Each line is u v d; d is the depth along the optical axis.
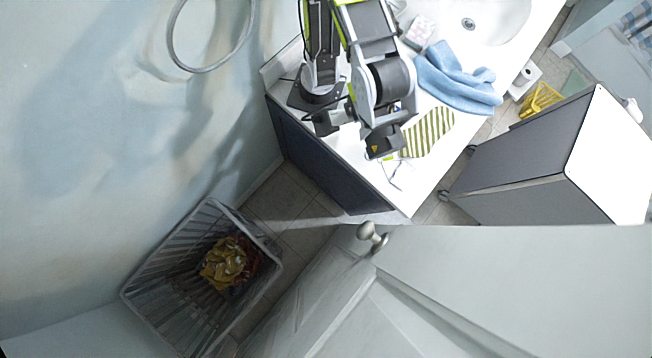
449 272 0.310
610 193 0.771
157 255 0.929
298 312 0.867
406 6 0.818
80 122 0.354
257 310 1.427
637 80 1.594
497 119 1.765
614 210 0.762
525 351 0.160
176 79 0.462
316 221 1.542
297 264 1.490
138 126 0.464
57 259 0.502
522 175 0.995
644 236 0.134
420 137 0.759
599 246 0.163
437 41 0.828
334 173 0.941
